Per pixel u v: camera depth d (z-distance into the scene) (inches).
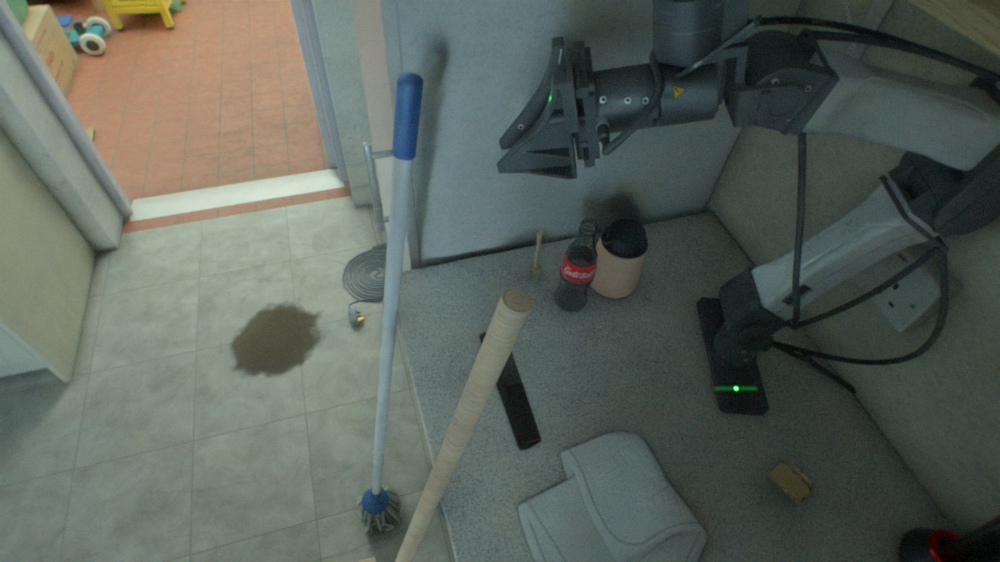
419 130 27.89
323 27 65.02
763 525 25.93
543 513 25.56
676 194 38.54
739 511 26.30
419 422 65.73
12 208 61.30
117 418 63.60
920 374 26.64
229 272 78.48
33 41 94.55
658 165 35.57
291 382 68.04
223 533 56.48
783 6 28.72
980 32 13.23
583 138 20.02
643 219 39.63
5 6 60.24
